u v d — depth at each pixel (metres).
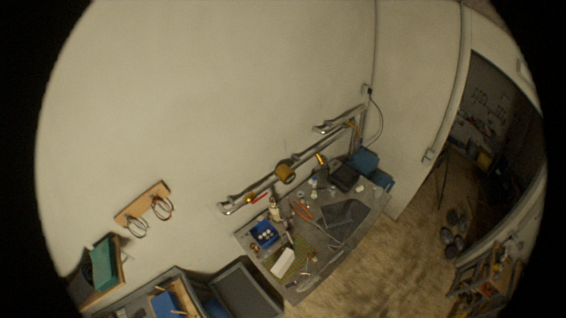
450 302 0.759
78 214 0.205
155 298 0.496
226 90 0.528
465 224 1.344
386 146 1.440
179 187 0.572
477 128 1.669
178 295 0.600
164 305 0.483
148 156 0.426
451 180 2.030
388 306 1.059
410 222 1.702
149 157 0.431
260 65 0.560
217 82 0.489
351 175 1.201
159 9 0.204
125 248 0.433
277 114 0.749
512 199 0.863
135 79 0.283
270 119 0.737
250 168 0.803
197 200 0.665
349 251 0.817
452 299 0.772
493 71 0.908
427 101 0.906
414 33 0.675
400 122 1.200
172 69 0.357
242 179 0.801
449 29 0.427
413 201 1.908
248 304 0.838
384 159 1.530
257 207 0.998
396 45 0.851
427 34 0.599
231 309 0.800
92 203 0.270
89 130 0.211
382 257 1.476
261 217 0.996
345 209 0.980
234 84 0.536
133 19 0.161
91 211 0.267
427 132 1.026
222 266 1.064
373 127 1.458
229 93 0.542
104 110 0.238
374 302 1.135
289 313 1.175
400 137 1.269
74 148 0.168
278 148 0.869
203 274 0.949
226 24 0.383
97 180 0.280
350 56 0.870
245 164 0.768
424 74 0.812
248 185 0.851
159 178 0.490
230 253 1.049
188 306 0.563
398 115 1.184
